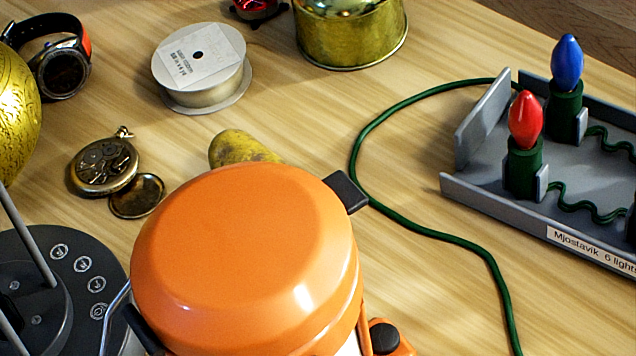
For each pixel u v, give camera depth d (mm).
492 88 706
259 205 501
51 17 857
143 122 801
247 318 472
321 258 481
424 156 735
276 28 832
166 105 805
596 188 688
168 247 498
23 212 774
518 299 660
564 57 655
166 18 862
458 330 655
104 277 679
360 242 705
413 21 809
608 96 735
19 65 743
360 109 769
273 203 500
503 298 658
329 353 500
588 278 659
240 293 476
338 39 771
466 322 657
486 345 646
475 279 673
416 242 697
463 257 684
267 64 812
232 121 785
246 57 817
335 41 773
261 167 515
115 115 811
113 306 575
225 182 513
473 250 683
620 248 660
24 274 679
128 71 836
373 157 742
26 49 874
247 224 496
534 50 771
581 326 642
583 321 643
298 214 494
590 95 712
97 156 774
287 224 492
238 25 842
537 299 657
